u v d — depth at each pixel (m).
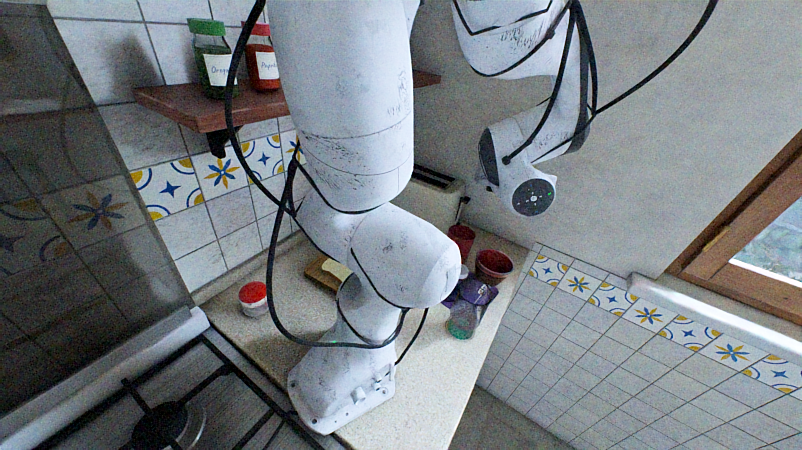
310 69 0.191
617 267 0.865
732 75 0.580
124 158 0.449
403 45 0.206
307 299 0.715
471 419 1.365
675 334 0.856
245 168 0.330
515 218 0.971
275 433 0.486
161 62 0.438
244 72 0.546
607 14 0.636
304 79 0.197
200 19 0.377
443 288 0.333
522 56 0.316
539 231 0.946
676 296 0.772
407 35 0.214
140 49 0.413
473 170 0.974
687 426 0.969
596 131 0.742
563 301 1.007
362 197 0.272
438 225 0.899
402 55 0.208
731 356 0.802
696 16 0.570
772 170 0.641
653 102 0.660
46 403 0.442
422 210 0.897
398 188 0.284
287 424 0.512
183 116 0.370
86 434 0.469
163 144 0.484
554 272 0.975
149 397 0.520
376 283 0.355
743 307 0.768
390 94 0.213
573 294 0.974
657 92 0.649
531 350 1.189
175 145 0.500
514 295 1.109
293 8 0.172
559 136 0.470
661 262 0.797
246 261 0.745
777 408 0.799
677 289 0.796
